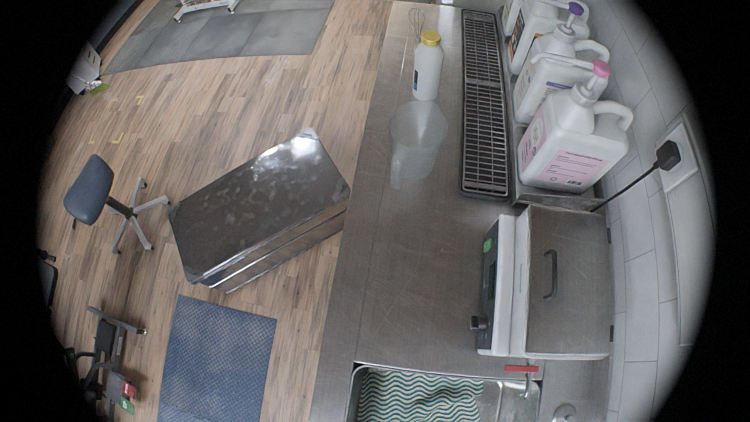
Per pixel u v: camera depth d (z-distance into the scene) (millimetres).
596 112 477
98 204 1244
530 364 511
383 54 889
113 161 1932
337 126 1894
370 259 675
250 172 1404
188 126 1978
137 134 2002
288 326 1494
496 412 719
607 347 416
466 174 730
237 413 1332
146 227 1719
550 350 424
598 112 476
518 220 550
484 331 546
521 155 677
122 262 1643
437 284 648
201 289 1572
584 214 498
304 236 1470
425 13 964
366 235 692
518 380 569
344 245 686
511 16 801
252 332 1477
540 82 609
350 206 718
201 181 1809
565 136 503
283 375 1409
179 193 1789
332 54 2135
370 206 716
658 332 396
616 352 504
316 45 2184
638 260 494
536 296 455
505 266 536
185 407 1335
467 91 821
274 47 2196
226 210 1342
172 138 1952
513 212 696
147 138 1976
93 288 1586
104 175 1259
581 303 445
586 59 563
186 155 1889
